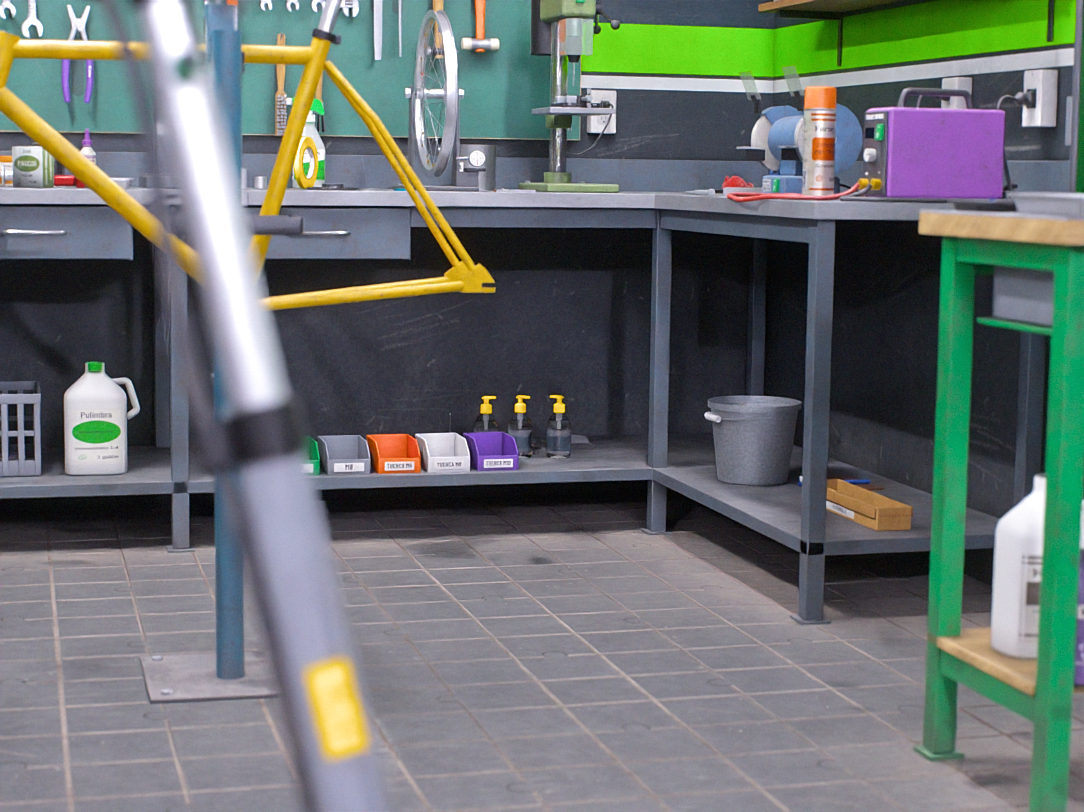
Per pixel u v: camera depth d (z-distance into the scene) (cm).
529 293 541.9
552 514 517.2
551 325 544.7
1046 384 408.3
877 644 377.6
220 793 282.0
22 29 491.8
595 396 550.6
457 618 395.3
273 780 288.4
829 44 514.2
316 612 106.3
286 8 513.4
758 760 301.6
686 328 555.2
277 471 105.8
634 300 550.2
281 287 523.7
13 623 384.9
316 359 528.5
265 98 514.8
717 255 555.0
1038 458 404.1
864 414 497.4
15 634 375.9
